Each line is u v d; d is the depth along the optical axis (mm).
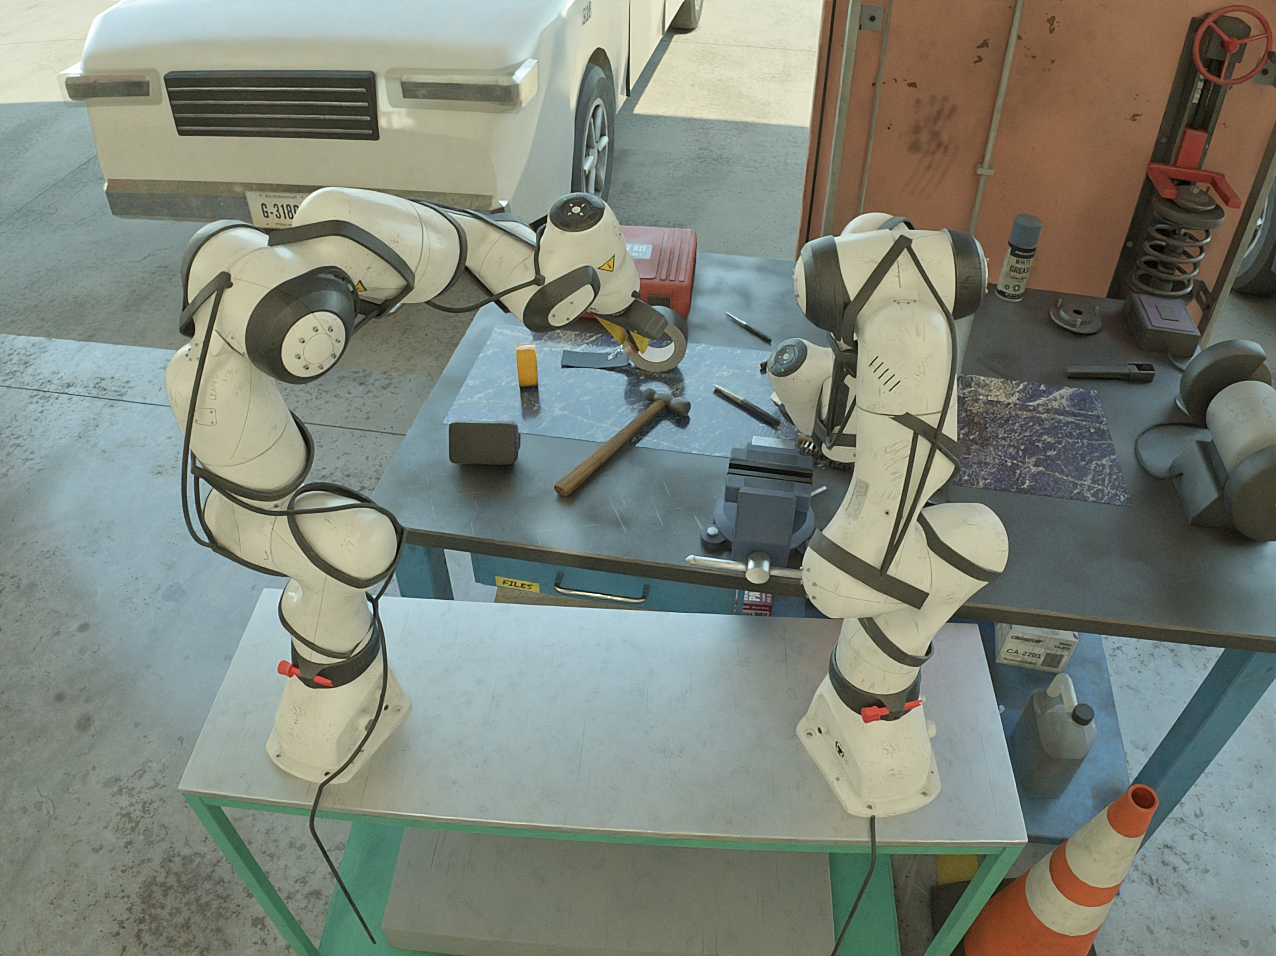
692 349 1955
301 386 3463
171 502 2976
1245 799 2154
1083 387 1870
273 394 935
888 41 2172
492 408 1801
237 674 1352
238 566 2765
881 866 1847
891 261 995
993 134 2243
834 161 2272
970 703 1323
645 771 1243
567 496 1615
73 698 2378
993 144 2261
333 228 871
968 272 997
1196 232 2318
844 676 1191
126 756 2251
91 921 1912
